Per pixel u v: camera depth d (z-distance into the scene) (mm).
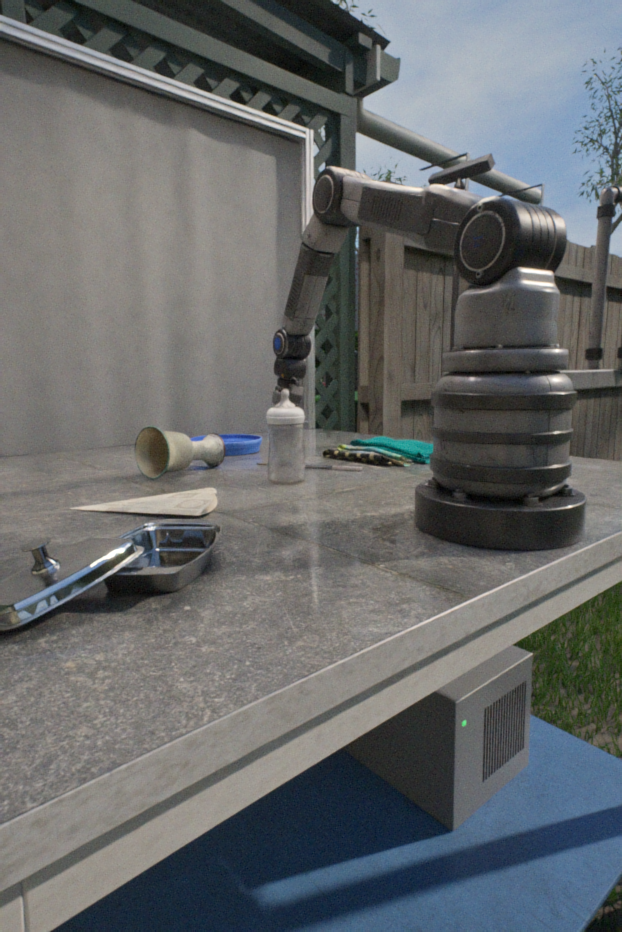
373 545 644
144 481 1033
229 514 789
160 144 1521
